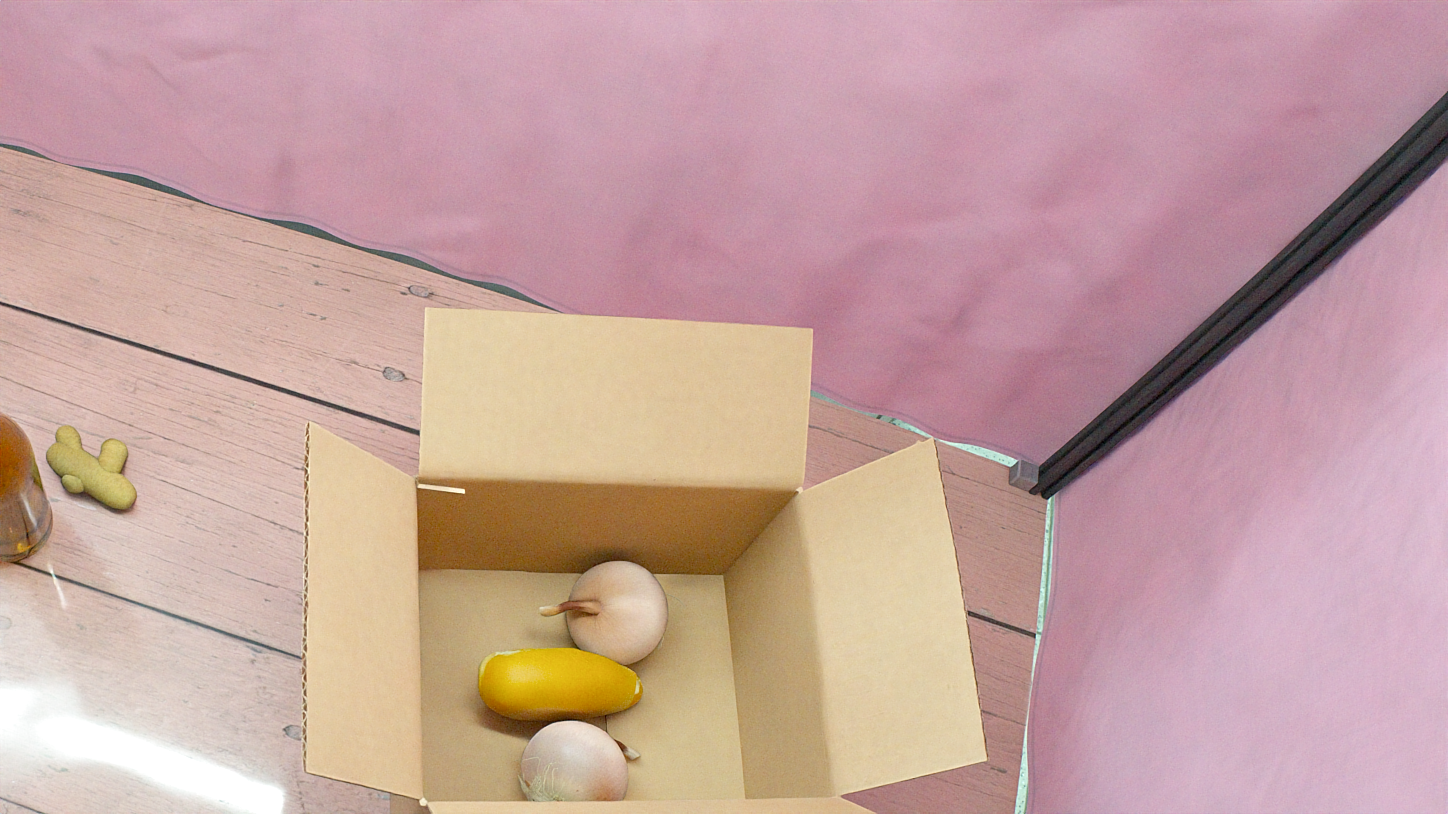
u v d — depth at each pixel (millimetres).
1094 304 871
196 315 1066
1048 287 876
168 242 1092
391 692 768
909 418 1073
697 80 819
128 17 938
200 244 1093
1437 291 614
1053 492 1048
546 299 1088
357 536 779
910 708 756
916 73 752
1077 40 689
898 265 915
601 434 844
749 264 970
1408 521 596
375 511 799
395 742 759
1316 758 624
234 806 917
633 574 931
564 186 960
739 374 840
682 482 856
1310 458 706
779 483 859
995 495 1059
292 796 923
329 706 719
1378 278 672
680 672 972
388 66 901
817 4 739
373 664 760
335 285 1087
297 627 971
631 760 943
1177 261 809
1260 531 740
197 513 1000
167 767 924
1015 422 1030
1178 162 733
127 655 954
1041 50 705
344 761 718
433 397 832
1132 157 748
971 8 694
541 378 834
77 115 1054
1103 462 989
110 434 1020
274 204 1089
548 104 890
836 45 761
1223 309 811
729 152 874
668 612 990
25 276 1070
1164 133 721
